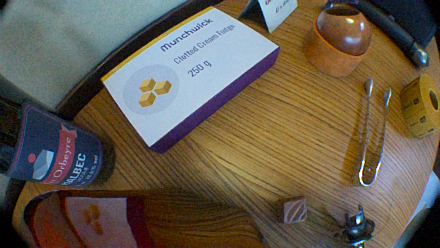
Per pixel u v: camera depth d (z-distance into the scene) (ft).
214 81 0.609
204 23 0.715
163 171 0.634
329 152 0.614
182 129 0.604
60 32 0.513
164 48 0.679
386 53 0.765
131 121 0.577
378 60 0.749
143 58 0.669
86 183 0.515
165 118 0.573
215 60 0.640
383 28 0.796
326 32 0.586
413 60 0.705
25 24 0.354
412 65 0.728
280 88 0.722
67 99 0.713
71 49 0.606
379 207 0.496
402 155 0.560
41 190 0.608
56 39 0.518
